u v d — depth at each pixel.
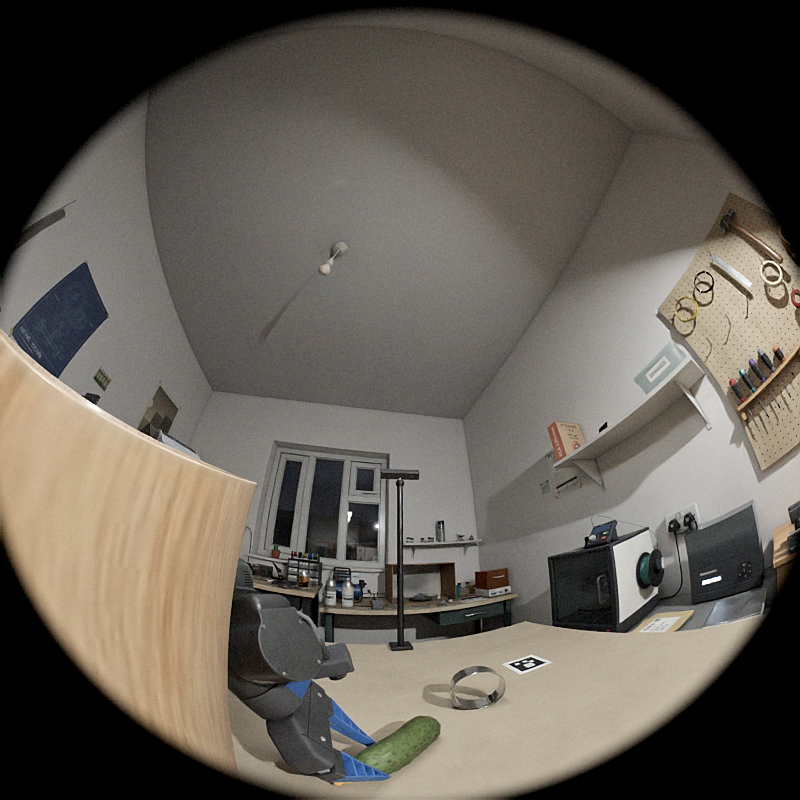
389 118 0.575
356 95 0.440
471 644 0.451
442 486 2.247
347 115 0.542
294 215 1.011
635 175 0.473
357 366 2.075
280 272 1.315
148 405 1.262
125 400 1.004
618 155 0.475
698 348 0.463
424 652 0.425
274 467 2.124
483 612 1.144
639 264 0.690
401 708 0.174
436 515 2.065
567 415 1.252
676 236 0.430
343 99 0.453
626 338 0.848
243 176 0.731
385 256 1.286
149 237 0.791
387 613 1.072
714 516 0.326
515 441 1.743
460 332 1.777
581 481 1.063
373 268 1.353
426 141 0.692
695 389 0.496
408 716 0.151
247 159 0.648
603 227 0.846
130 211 0.511
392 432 2.489
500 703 0.157
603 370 1.003
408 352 1.951
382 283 1.445
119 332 0.845
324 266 0.968
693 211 0.280
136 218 0.591
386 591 1.480
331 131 0.614
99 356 0.712
